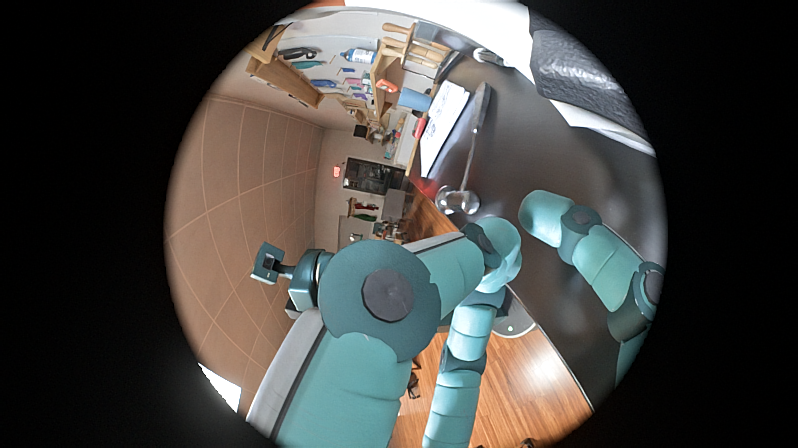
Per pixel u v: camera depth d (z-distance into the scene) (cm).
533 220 5.4
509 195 11.4
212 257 86.5
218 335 71.4
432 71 54.2
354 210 502.3
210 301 73.8
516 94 9.9
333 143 389.6
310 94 83.5
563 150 6.6
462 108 20.1
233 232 126.2
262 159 158.1
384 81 32.3
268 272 36.3
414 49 25.1
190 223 50.7
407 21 21.9
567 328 5.1
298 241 375.7
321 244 535.4
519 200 10.3
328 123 281.4
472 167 17.1
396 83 75.6
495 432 50.3
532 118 8.7
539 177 8.6
